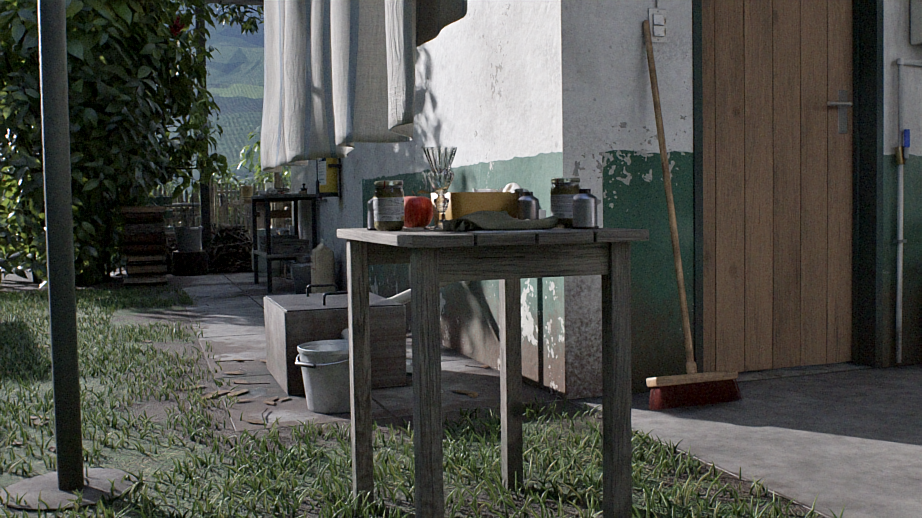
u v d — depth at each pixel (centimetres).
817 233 349.6
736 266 337.4
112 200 883.9
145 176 785.6
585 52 300.3
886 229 347.6
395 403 302.5
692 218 317.3
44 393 327.1
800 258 347.6
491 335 366.9
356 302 193.9
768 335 343.9
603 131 303.9
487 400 304.9
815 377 333.0
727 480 212.4
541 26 311.1
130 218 775.5
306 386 291.5
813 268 349.7
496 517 190.4
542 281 317.7
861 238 352.2
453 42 399.1
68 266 208.8
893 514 186.2
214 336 468.7
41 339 467.1
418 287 146.2
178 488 212.1
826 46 347.2
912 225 352.1
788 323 346.8
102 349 423.5
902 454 230.0
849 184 354.0
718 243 334.2
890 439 244.7
